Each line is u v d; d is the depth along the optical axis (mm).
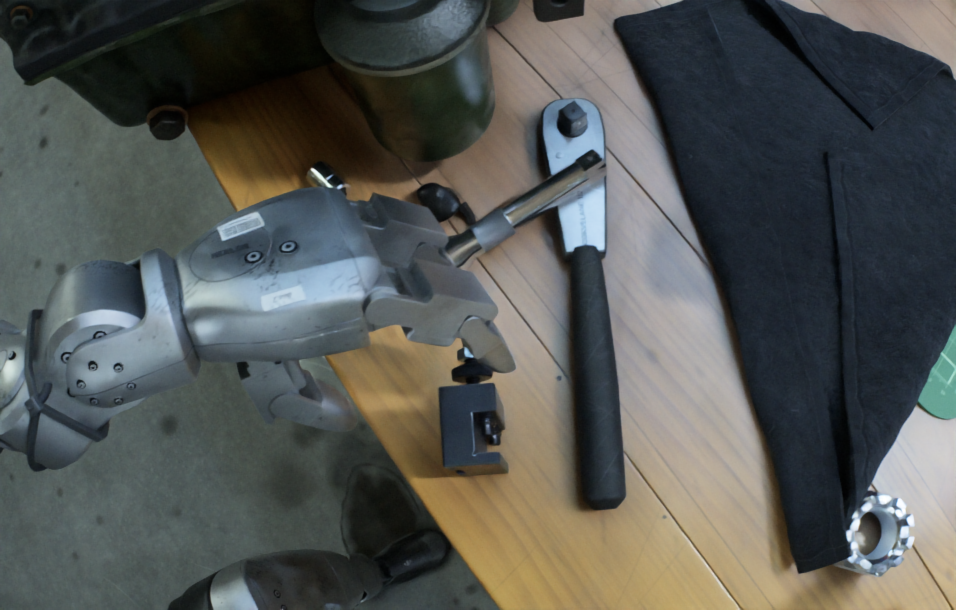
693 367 414
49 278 1448
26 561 1278
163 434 1332
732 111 446
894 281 405
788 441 384
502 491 404
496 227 417
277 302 270
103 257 1447
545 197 415
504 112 466
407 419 419
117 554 1273
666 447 403
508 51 479
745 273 412
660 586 383
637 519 394
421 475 410
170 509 1292
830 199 426
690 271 429
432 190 439
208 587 573
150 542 1276
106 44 359
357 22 313
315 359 1349
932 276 400
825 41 454
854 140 436
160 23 359
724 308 422
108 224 1468
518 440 411
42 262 1461
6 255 1478
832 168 428
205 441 1323
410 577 1211
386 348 431
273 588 597
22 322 1426
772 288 411
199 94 461
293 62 459
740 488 394
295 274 276
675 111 441
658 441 405
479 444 365
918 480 383
